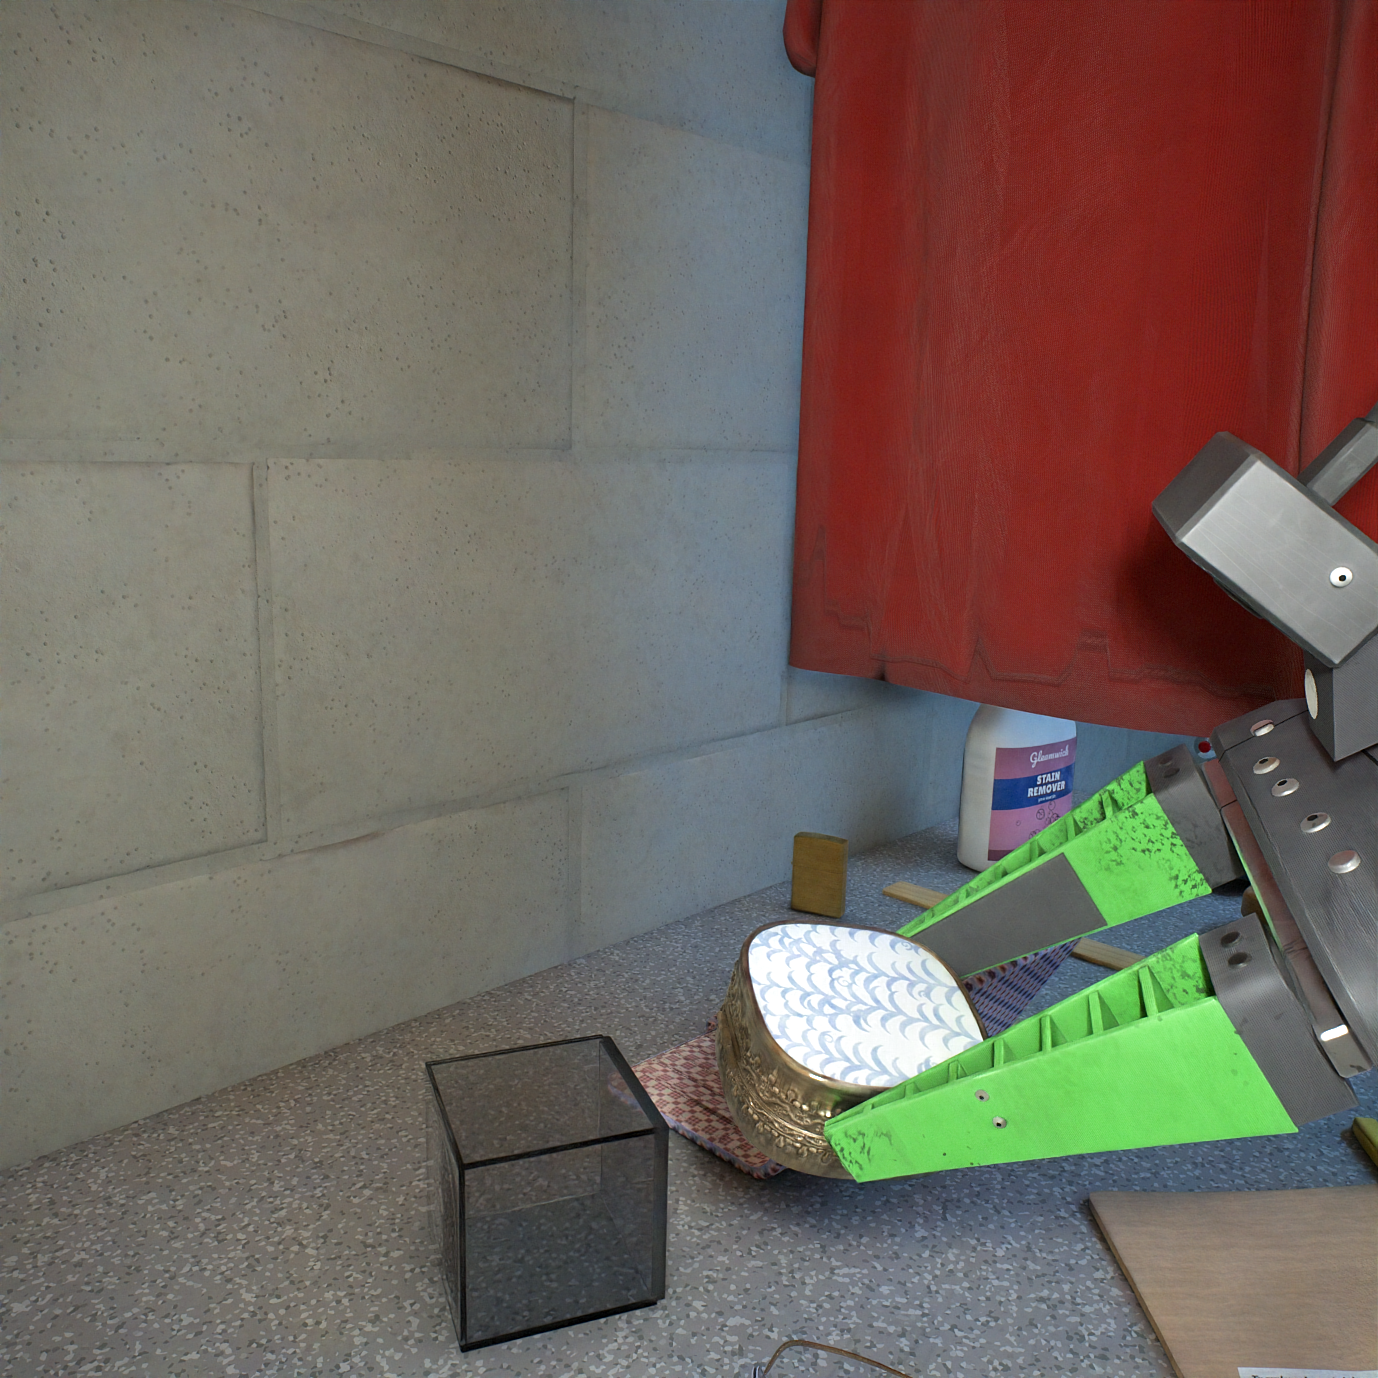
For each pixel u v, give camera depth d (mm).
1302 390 496
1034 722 933
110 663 548
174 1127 577
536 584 717
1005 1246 506
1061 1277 488
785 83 803
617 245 721
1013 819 937
